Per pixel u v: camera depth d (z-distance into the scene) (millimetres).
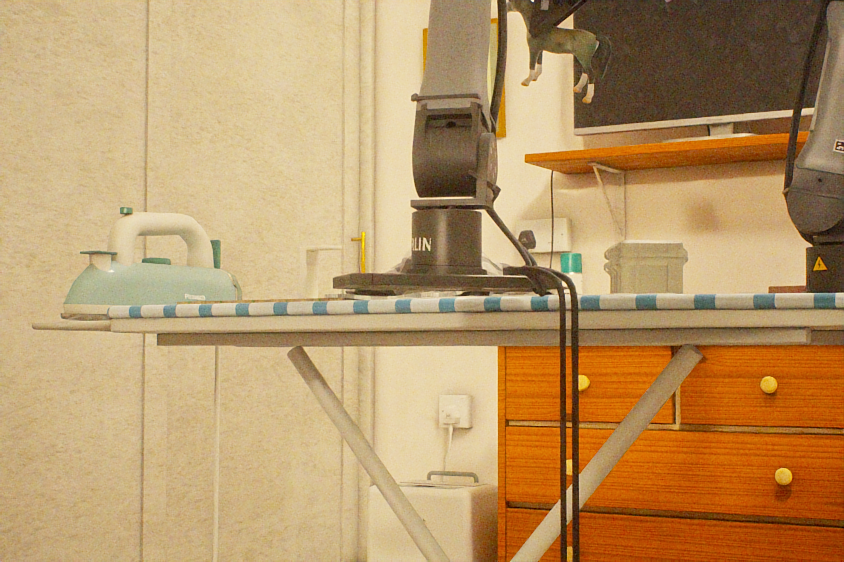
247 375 3450
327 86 3795
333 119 3816
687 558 2955
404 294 1427
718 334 1315
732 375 2925
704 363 2957
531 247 3613
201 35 3328
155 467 3093
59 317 2860
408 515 1610
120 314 1578
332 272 3792
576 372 1090
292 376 3617
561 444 1077
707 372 2952
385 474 1632
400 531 3477
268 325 1480
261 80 3533
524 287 1185
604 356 3070
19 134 2778
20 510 2754
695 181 3453
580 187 3606
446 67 1233
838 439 2811
